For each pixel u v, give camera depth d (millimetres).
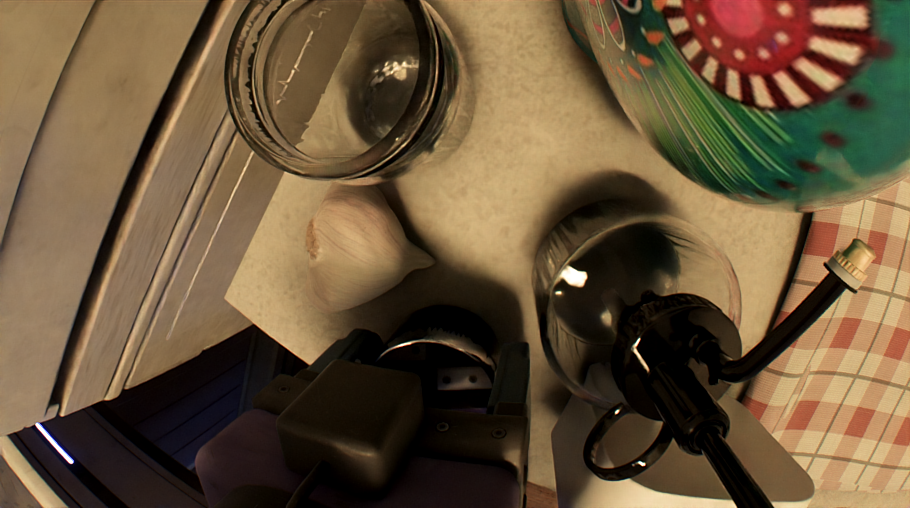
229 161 271
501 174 191
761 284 118
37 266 145
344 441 65
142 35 180
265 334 809
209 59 226
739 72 57
